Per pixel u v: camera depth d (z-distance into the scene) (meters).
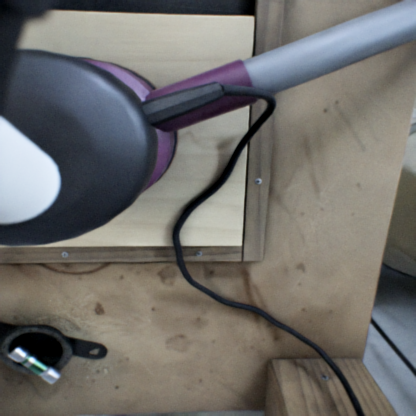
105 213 0.161
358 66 0.289
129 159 0.151
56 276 0.345
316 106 0.298
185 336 0.374
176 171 0.294
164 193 0.300
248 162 0.301
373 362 0.510
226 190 0.301
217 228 0.313
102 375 0.387
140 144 0.151
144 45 0.261
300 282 0.357
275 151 0.310
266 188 0.309
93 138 0.142
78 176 0.146
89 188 0.149
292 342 0.382
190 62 0.266
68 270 0.343
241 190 0.302
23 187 0.069
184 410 0.408
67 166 0.144
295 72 0.220
